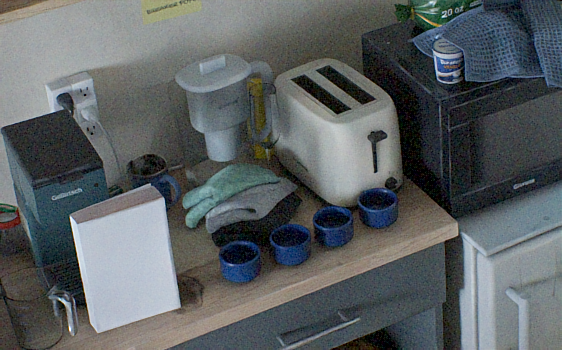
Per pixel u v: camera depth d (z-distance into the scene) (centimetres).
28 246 279.1
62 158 257.9
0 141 289.2
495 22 284.4
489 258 282.5
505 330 292.0
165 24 294.3
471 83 281.3
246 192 282.2
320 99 290.7
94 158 257.0
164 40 295.9
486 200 289.7
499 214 290.9
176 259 277.5
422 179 294.8
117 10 288.0
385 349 323.1
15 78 284.6
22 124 268.6
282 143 295.5
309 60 314.3
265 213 278.4
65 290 268.6
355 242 278.0
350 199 283.9
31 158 258.8
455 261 294.2
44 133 265.4
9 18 254.9
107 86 294.6
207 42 300.7
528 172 291.2
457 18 293.1
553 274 291.4
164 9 292.6
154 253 258.6
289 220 283.0
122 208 252.5
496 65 282.1
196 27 297.9
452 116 276.2
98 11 286.2
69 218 272.9
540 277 290.0
